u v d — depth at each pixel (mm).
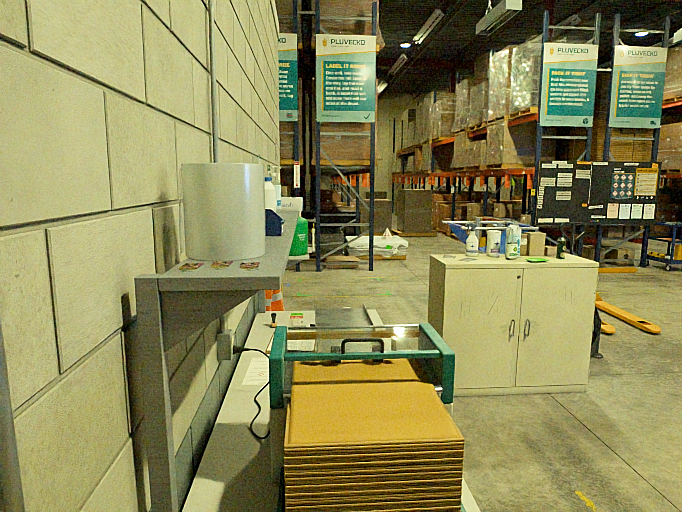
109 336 768
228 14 1926
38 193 556
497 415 3372
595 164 8761
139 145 900
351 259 9199
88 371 683
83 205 670
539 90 8574
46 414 571
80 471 654
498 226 4816
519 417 3343
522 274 3546
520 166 10131
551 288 3582
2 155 490
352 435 980
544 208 8824
